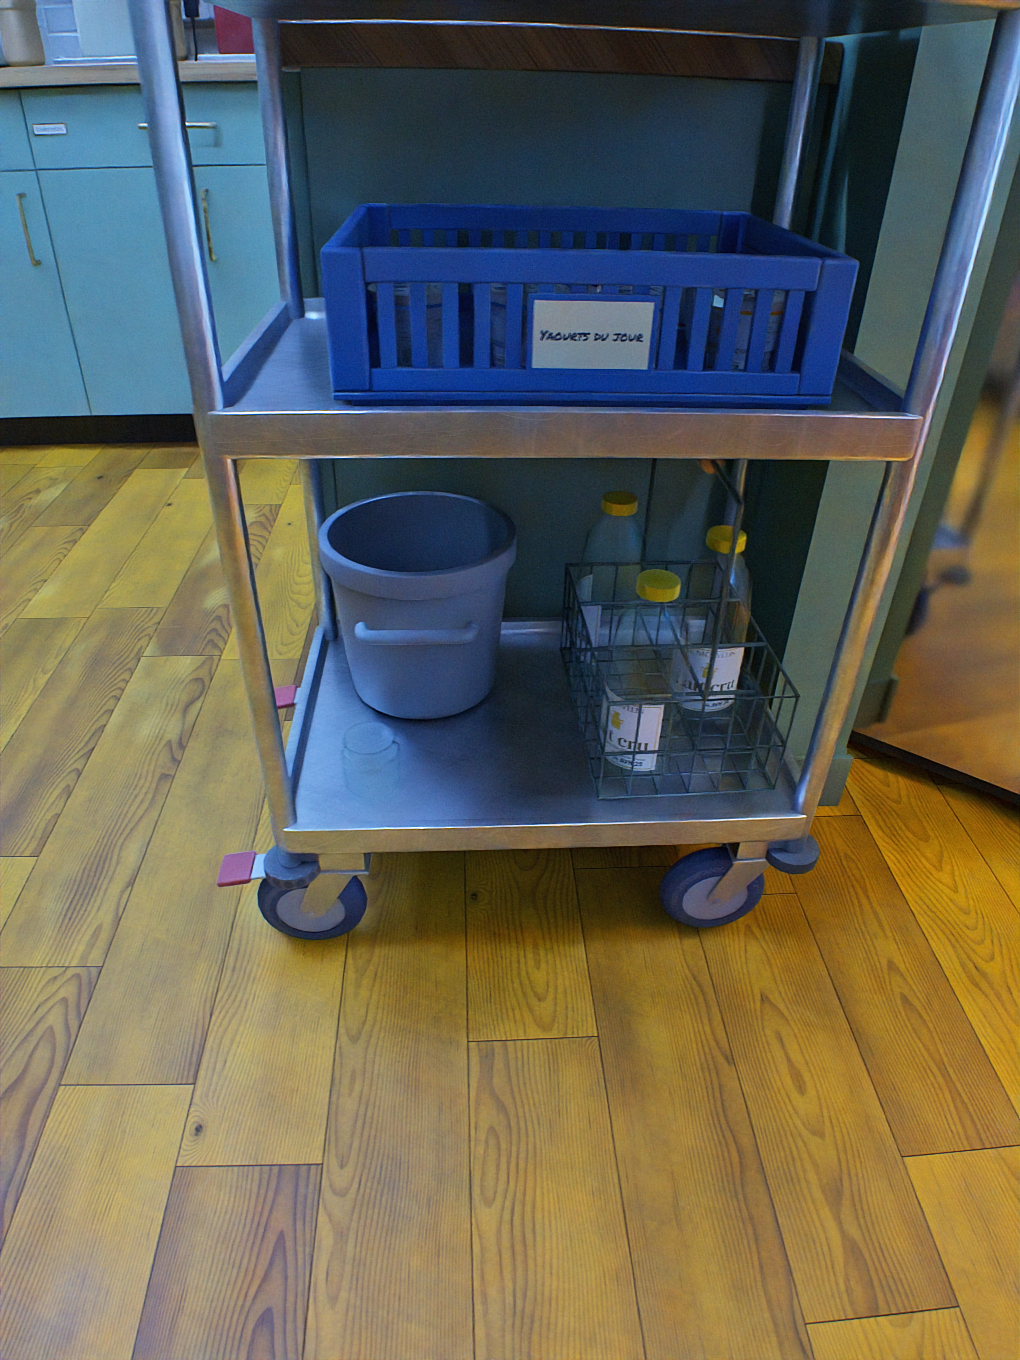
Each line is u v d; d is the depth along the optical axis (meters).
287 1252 0.729
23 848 1.110
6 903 1.035
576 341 0.647
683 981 0.972
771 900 1.072
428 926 1.029
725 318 0.646
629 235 0.952
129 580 1.707
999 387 0.955
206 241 2.008
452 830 0.866
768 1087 0.867
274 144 0.830
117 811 1.173
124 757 1.266
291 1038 0.902
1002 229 0.881
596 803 0.922
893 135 0.754
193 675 1.442
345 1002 0.940
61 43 2.157
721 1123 0.835
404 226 0.849
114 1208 0.752
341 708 1.048
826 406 0.714
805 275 0.628
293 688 1.208
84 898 1.046
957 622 1.111
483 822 0.869
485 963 0.987
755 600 1.171
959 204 0.564
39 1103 0.829
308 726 1.016
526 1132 0.825
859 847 1.149
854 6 0.543
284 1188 0.774
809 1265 0.727
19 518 1.939
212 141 1.887
